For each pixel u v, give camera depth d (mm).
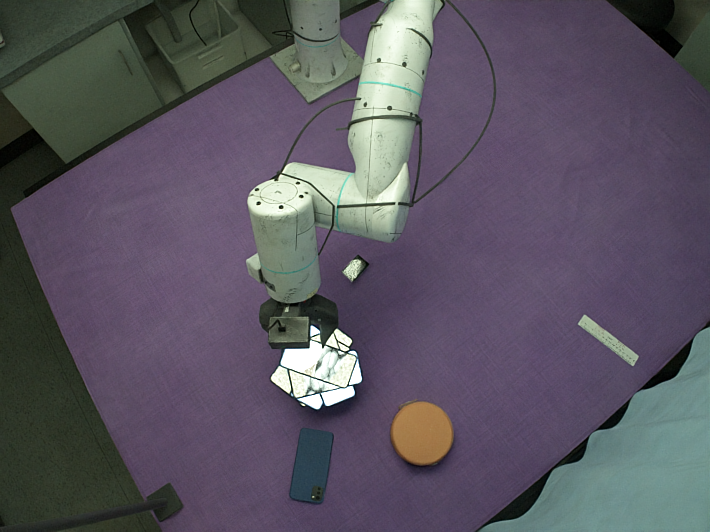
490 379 1082
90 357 1104
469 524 976
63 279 1172
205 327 1129
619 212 1225
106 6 1498
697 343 1079
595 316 1129
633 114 1337
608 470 793
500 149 1292
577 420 1046
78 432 1883
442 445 994
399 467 1019
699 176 1265
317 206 796
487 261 1180
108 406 1064
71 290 1162
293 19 1201
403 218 812
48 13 1501
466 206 1232
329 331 947
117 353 1107
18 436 1872
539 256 1184
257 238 763
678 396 872
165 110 1352
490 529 933
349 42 1429
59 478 1817
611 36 1446
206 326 1129
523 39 1434
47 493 1794
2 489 1793
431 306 1142
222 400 1070
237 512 987
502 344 1109
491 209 1229
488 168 1271
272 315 906
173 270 1179
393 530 974
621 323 1122
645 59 1414
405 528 975
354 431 1046
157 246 1201
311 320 915
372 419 1055
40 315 2058
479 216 1222
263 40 2440
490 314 1134
